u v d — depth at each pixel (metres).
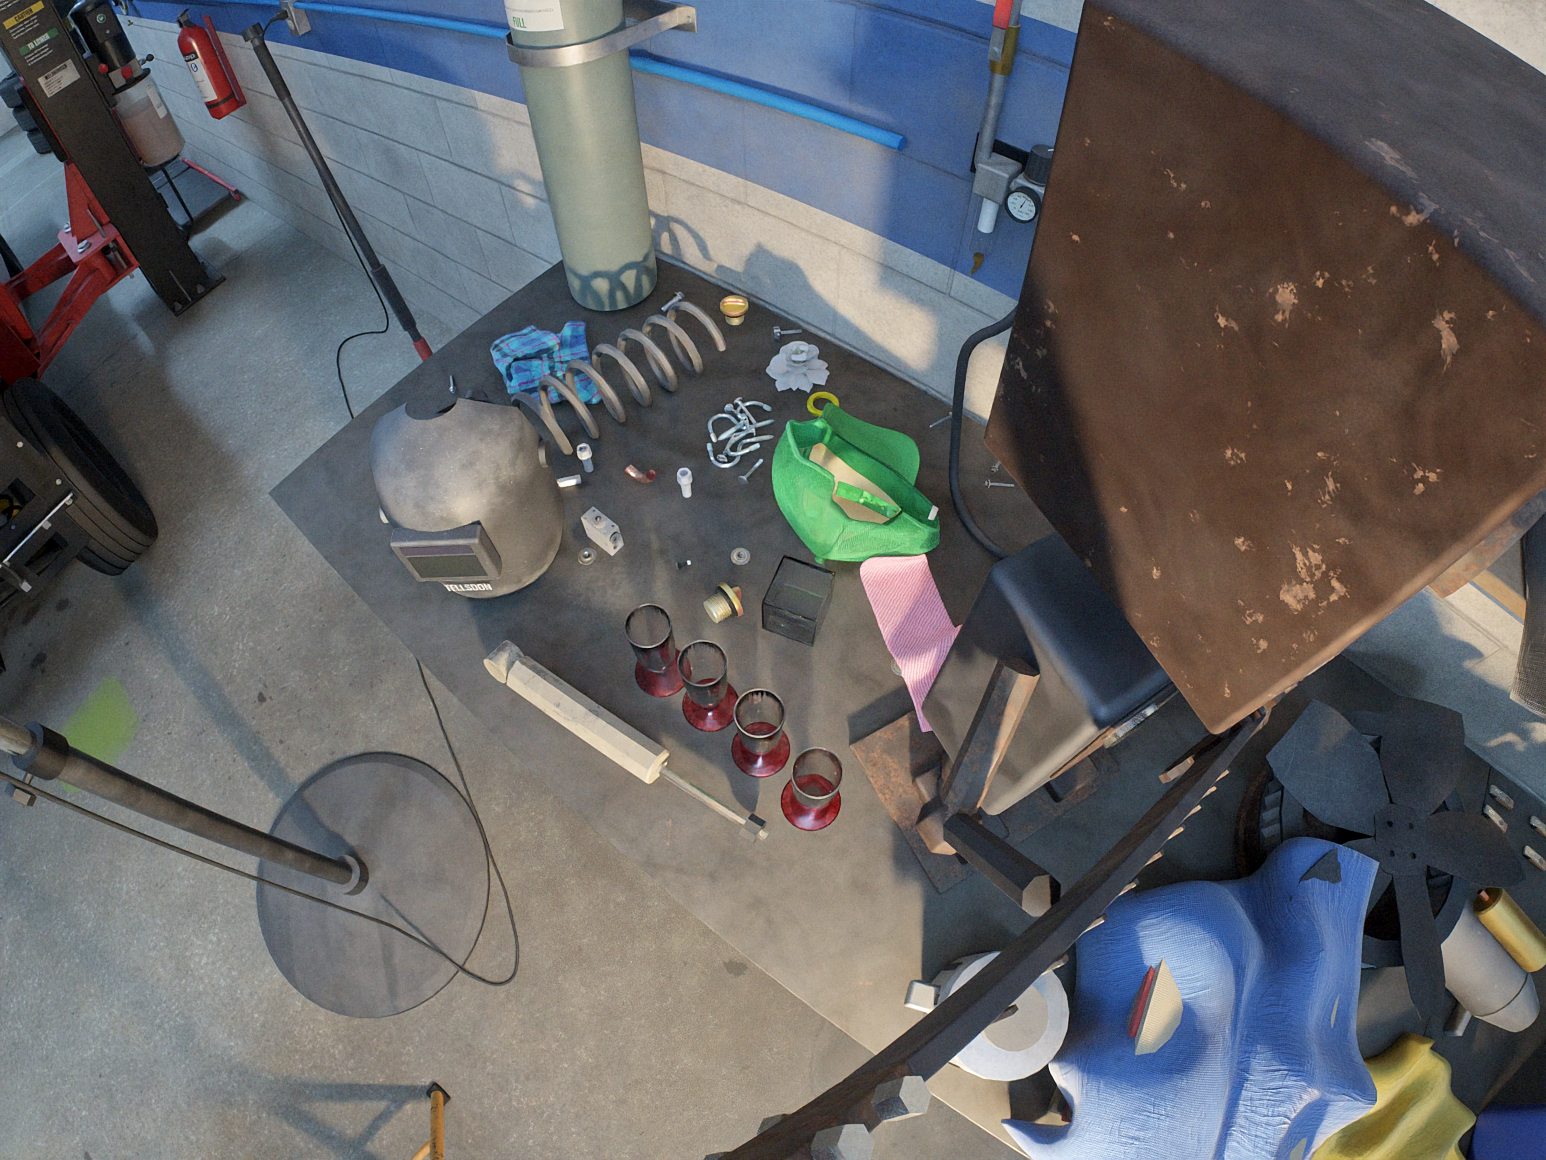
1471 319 0.146
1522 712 0.802
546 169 1.124
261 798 1.689
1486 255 0.135
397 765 1.723
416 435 0.841
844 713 0.971
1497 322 0.139
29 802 0.692
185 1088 1.288
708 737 0.956
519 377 1.235
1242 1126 0.527
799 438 1.031
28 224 3.544
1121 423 0.314
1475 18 0.402
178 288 2.754
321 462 1.207
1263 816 0.797
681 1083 1.385
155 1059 1.314
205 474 2.262
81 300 2.248
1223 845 0.857
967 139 0.881
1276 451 0.236
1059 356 0.334
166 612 1.976
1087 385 0.324
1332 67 0.184
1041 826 0.874
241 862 1.599
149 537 1.902
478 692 0.988
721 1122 1.342
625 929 1.560
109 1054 1.301
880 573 1.073
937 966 0.803
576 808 0.907
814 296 1.298
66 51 1.785
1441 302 0.152
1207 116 0.195
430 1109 1.331
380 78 1.646
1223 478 0.268
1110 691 0.465
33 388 1.566
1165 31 0.193
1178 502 0.301
